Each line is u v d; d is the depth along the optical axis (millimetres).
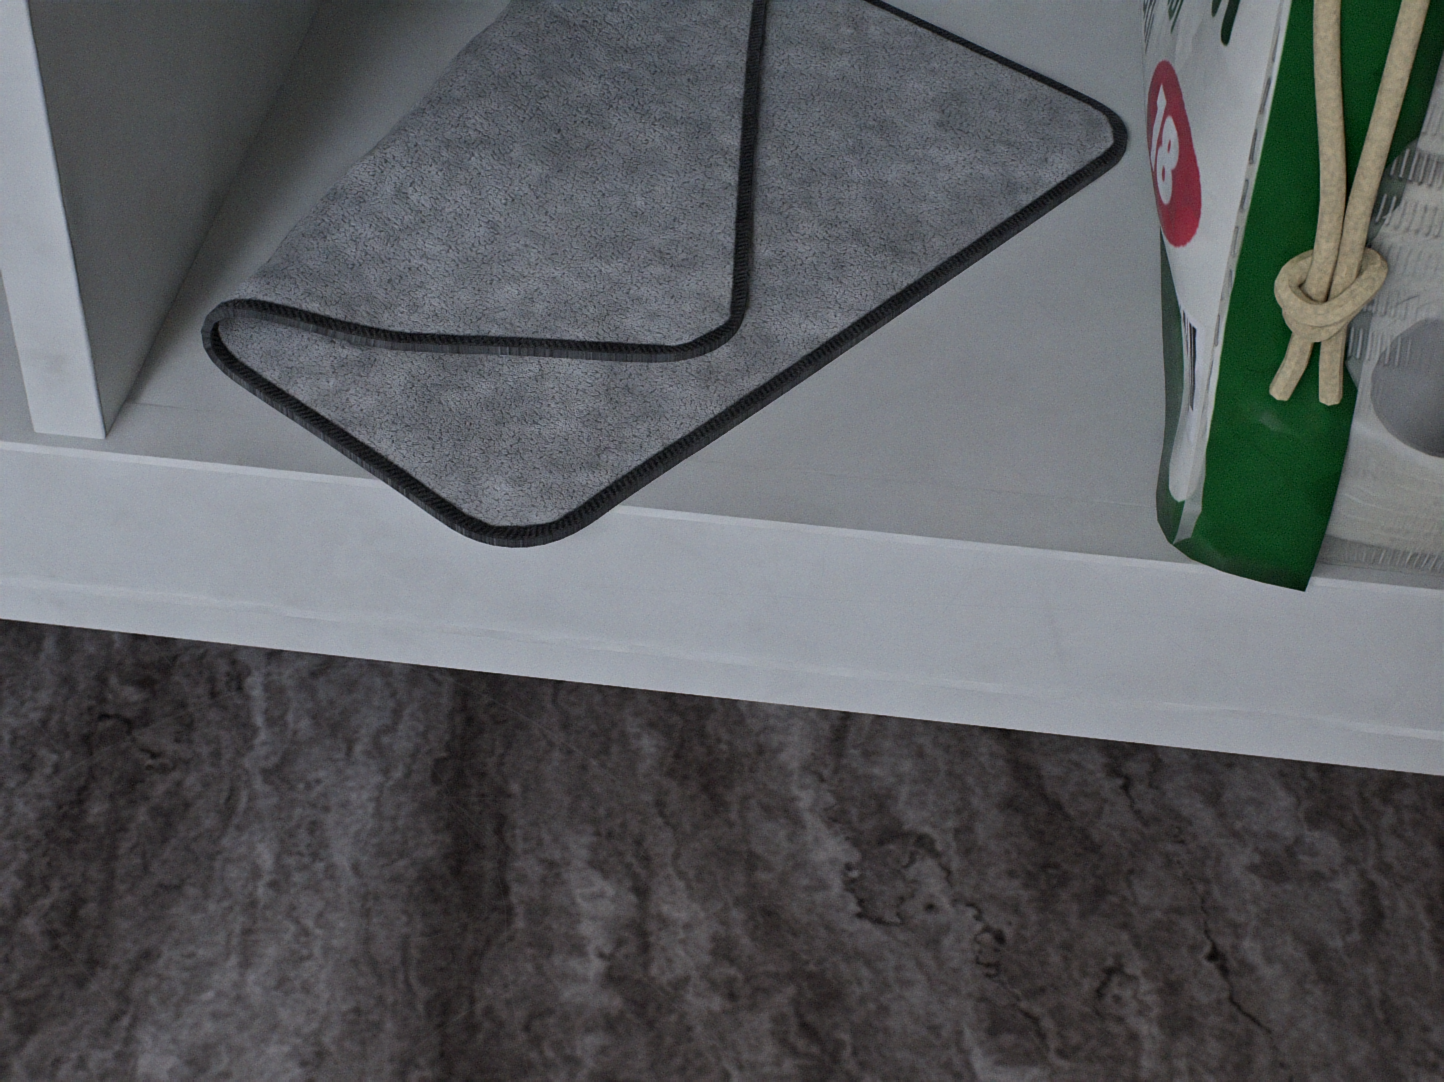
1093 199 598
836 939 620
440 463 512
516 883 631
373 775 658
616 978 609
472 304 551
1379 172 431
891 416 533
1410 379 499
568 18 632
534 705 679
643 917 624
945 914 627
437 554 522
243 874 631
